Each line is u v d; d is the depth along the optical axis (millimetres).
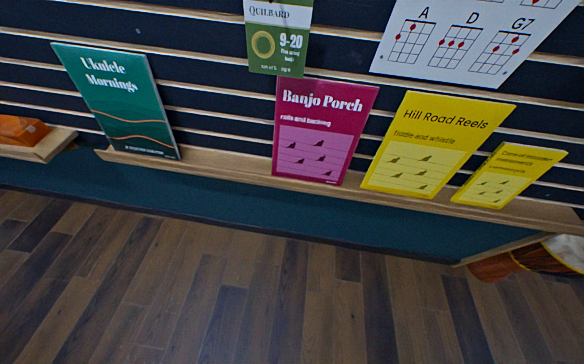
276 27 346
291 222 1138
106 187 1140
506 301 1162
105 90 537
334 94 466
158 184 1016
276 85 471
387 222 971
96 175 1040
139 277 1130
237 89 507
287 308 1084
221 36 416
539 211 643
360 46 393
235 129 615
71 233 1246
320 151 575
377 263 1244
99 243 1222
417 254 1197
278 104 500
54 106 655
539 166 527
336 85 452
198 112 590
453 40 360
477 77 401
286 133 552
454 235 973
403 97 459
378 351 1002
